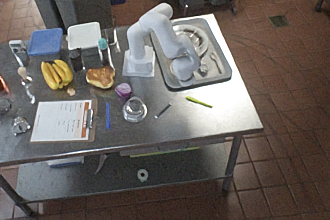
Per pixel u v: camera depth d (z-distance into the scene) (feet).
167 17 4.607
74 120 5.336
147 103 5.414
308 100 8.196
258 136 7.698
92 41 6.178
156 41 6.358
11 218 7.066
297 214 6.476
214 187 7.015
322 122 7.747
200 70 5.750
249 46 9.667
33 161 5.030
